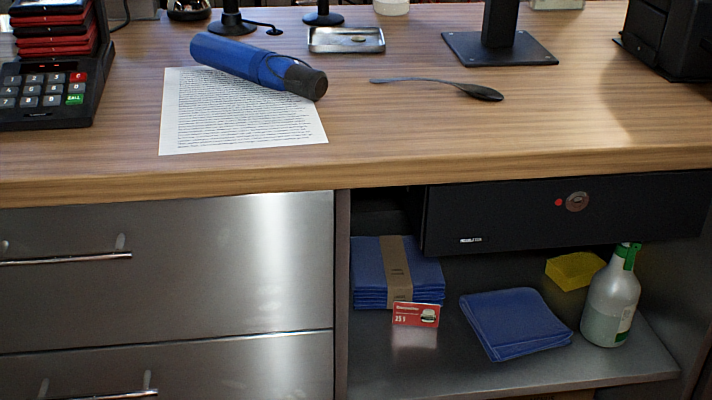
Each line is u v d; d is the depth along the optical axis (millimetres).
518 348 1231
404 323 1302
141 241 872
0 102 900
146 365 980
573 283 1391
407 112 967
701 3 1023
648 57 1138
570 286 1391
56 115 896
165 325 947
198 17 1298
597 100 1017
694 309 1171
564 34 1276
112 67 1091
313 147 872
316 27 1237
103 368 972
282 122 931
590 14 1388
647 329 1304
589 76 1098
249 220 879
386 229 1575
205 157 844
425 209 913
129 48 1166
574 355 1242
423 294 1327
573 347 1260
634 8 1187
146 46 1176
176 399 1023
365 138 896
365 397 1150
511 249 952
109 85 1029
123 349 959
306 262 926
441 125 933
